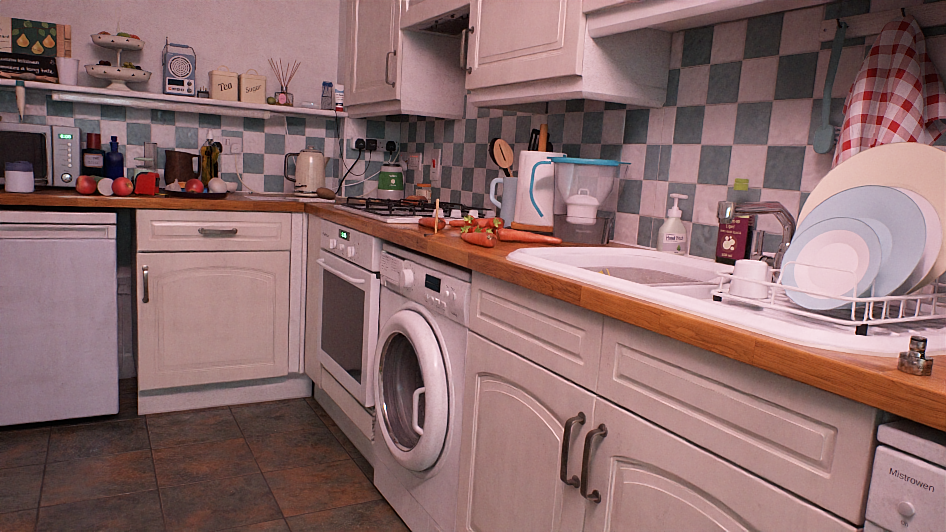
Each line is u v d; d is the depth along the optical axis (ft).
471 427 5.489
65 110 9.744
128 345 10.666
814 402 2.846
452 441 5.863
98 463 7.801
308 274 9.681
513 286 4.898
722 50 5.637
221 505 7.058
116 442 8.377
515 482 4.918
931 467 2.424
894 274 3.120
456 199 9.857
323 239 8.805
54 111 9.683
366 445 8.348
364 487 7.643
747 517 3.152
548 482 4.554
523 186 6.896
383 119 11.455
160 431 8.783
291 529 6.694
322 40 11.331
